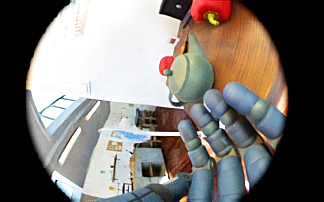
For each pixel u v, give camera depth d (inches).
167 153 85.38
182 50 10.15
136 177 61.99
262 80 2.55
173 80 6.69
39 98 45.10
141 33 14.29
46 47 9.95
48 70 12.60
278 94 3.31
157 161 80.92
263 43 2.11
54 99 74.04
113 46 14.54
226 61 4.88
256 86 2.90
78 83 15.94
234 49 4.09
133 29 13.67
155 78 18.88
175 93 6.69
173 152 73.23
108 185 61.32
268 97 2.36
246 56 3.33
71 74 14.94
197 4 3.68
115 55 15.43
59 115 58.60
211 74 5.48
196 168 2.15
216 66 5.85
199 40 7.90
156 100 21.32
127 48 15.23
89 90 17.21
